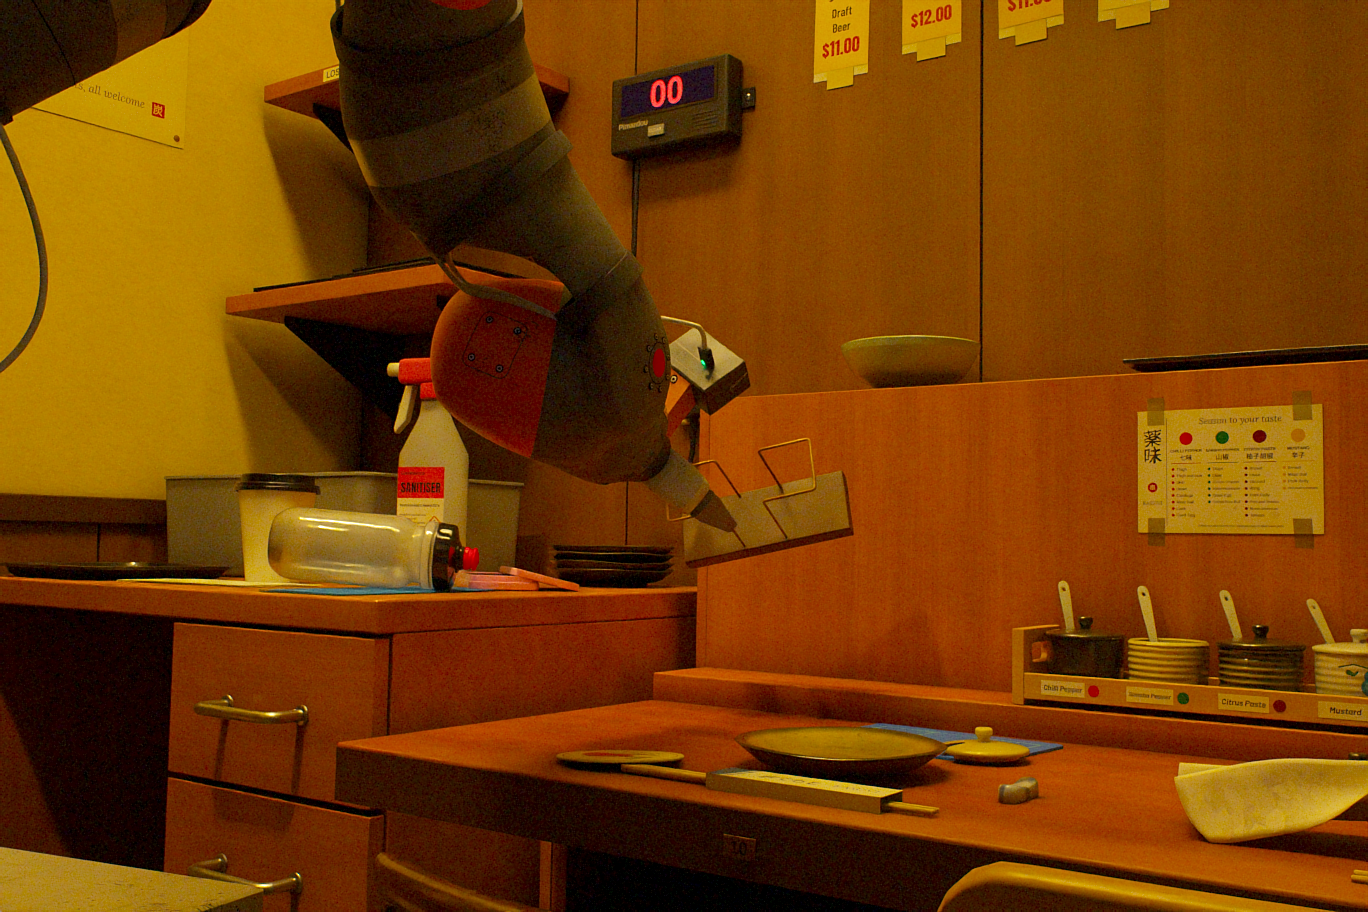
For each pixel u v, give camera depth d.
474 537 1.724
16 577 1.547
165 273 1.853
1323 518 1.122
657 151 1.782
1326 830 0.797
